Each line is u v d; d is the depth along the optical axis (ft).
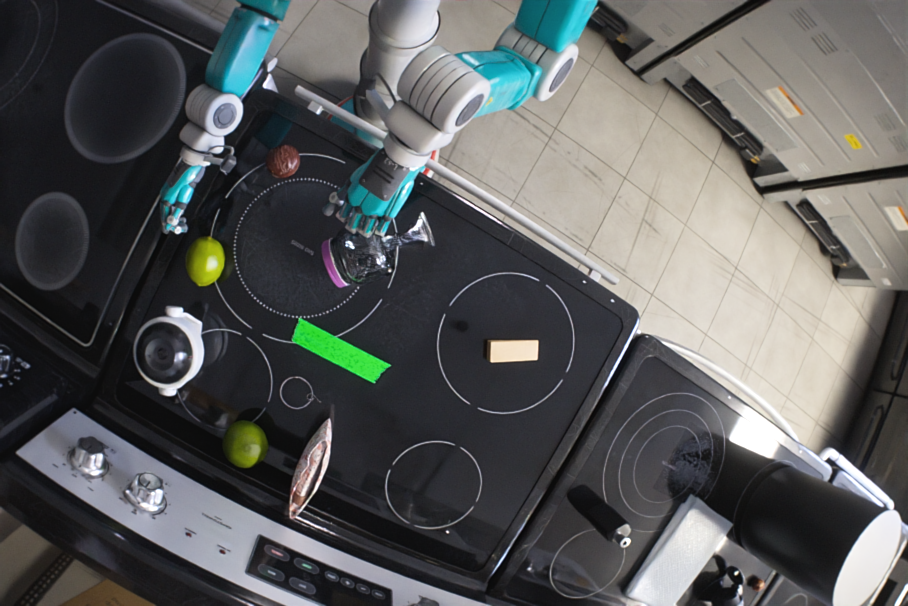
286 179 2.319
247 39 1.642
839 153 4.515
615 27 5.277
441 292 2.539
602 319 2.744
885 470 6.157
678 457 2.960
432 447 2.608
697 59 4.749
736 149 6.261
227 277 2.304
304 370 2.430
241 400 2.374
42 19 1.862
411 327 2.524
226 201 2.265
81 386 2.027
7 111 1.890
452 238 2.524
